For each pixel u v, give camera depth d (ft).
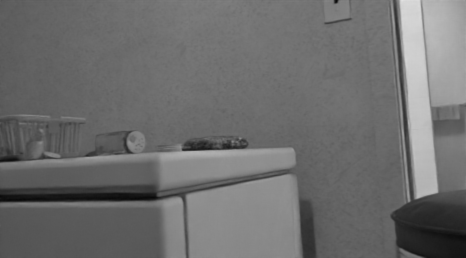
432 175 8.215
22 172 2.197
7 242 2.244
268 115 3.972
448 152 13.936
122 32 4.751
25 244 2.186
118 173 1.931
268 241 2.829
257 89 4.030
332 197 3.691
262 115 3.998
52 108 5.167
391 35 3.537
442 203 2.086
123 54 4.733
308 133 3.804
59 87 5.130
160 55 4.520
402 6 8.527
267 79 3.991
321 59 3.780
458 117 13.600
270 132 3.957
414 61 8.411
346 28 3.697
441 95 14.091
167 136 4.441
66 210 2.075
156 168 1.858
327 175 3.717
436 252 1.931
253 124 4.033
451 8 14.068
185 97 4.367
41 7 5.317
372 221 3.543
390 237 3.444
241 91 4.100
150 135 4.534
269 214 2.883
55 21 5.203
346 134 3.661
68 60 5.085
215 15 4.255
